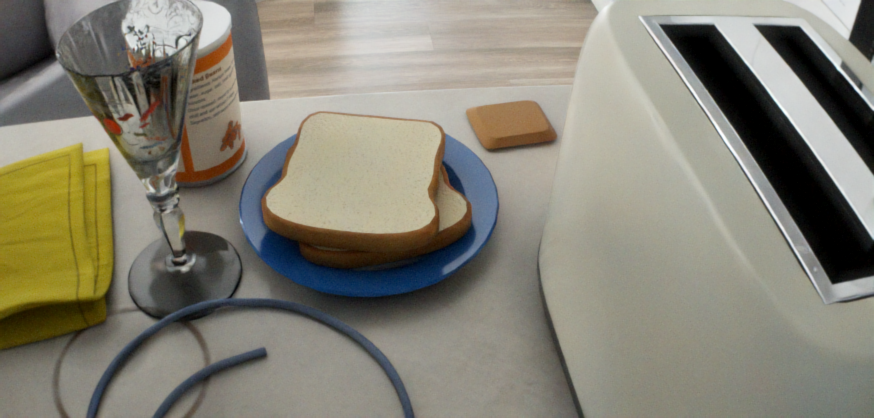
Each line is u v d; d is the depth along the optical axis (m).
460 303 0.490
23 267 0.480
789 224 0.271
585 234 0.393
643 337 0.331
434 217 0.486
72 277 0.474
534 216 0.547
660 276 0.312
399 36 2.406
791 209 0.326
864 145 0.342
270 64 2.282
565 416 0.433
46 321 0.457
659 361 0.317
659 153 0.312
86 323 0.460
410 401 0.438
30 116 0.957
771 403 0.250
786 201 0.330
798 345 0.239
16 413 0.411
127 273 0.495
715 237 0.274
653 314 0.320
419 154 0.527
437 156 0.526
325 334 0.469
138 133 0.384
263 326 0.471
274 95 2.172
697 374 0.287
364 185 0.505
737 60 0.357
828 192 0.296
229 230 0.527
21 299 0.446
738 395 0.263
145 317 0.471
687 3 0.389
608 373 0.375
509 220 0.543
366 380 0.447
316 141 0.534
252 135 0.599
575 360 0.423
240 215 0.514
